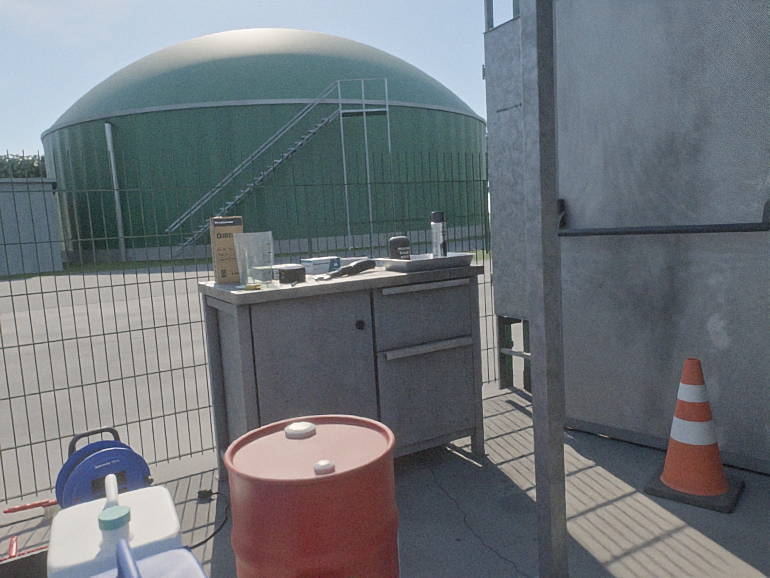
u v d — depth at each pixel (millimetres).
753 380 2309
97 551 1188
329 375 2255
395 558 1348
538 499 1691
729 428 2391
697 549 1874
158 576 1087
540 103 1533
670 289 2481
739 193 2265
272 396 2147
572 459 2573
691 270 2415
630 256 2582
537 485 1688
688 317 2445
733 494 2149
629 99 2507
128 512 1216
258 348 2108
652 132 2458
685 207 2403
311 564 1203
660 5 2383
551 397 1624
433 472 2521
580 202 2713
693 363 2186
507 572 1803
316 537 1202
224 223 2394
